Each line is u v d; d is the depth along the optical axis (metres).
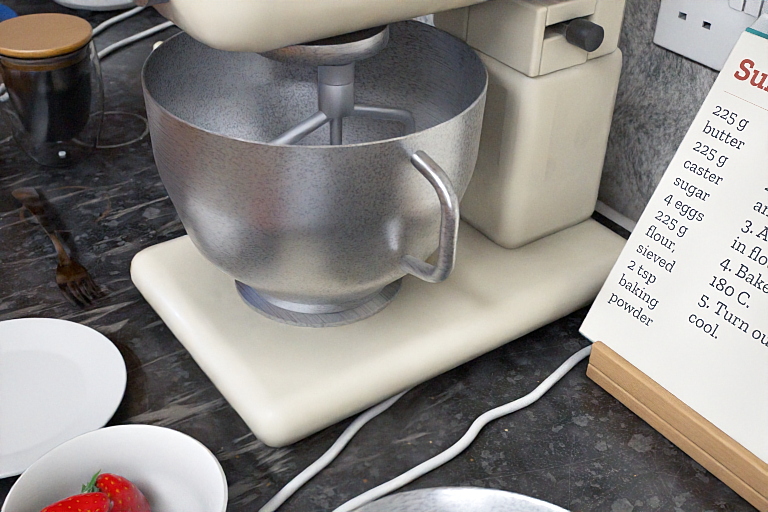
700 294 0.601
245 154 0.502
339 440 0.592
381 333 0.619
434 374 0.625
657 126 0.762
